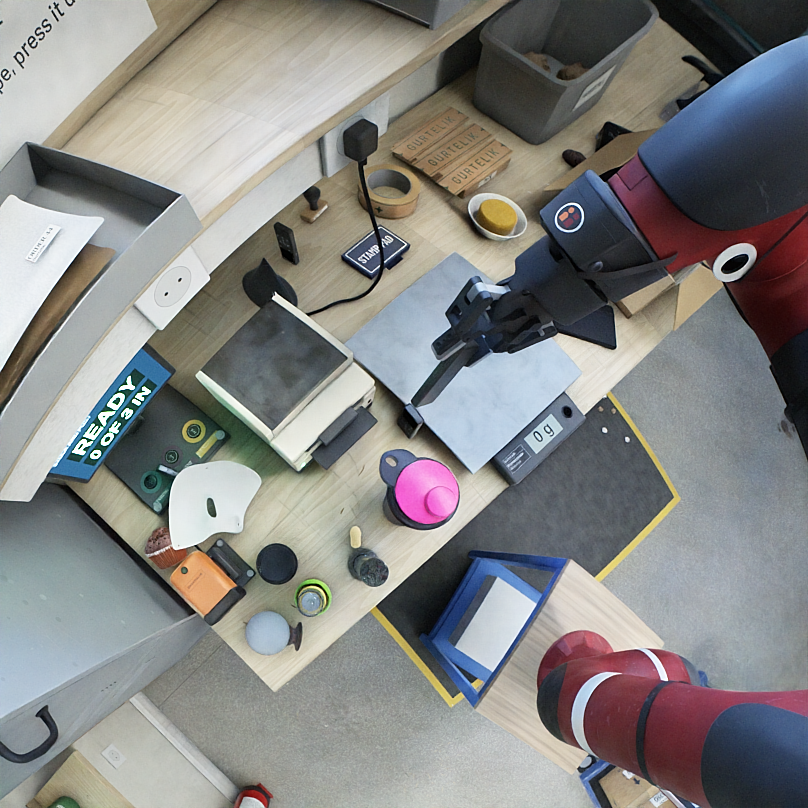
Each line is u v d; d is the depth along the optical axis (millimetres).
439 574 1427
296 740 1829
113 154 204
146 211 230
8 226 215
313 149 202
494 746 1582
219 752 1958
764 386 606
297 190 255
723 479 861
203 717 1917
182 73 145
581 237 117
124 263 227
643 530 1094
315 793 1895
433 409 531
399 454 441
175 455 695
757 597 937
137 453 711
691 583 1073
